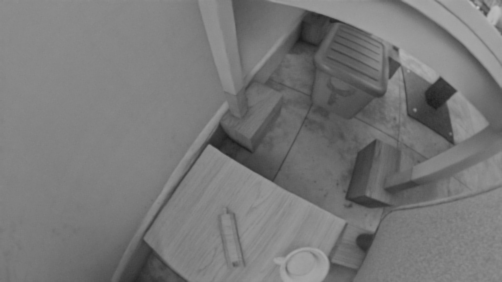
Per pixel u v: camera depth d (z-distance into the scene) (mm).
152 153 339
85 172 184
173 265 316
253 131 499
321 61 494
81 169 176
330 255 341
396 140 604
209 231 366
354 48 535
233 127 508
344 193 527
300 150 611
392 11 108
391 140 606
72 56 114
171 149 399
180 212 388
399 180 333
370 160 452
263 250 341
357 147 603
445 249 69
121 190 277
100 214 227
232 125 511
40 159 99
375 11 120
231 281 302
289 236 355
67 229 143
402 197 488
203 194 411
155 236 352
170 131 370
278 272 311
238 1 351
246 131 500
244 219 380
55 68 97
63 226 135
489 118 79
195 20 278
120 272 289
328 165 579
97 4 109
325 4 147
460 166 155
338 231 349
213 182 426
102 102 186
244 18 413
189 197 407
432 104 650
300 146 619
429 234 106
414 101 685
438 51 100
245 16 411
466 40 56
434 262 72
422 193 478
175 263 320
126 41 180
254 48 553
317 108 693
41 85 85
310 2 154
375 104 695
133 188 311
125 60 195
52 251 95
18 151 62
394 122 646
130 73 214
